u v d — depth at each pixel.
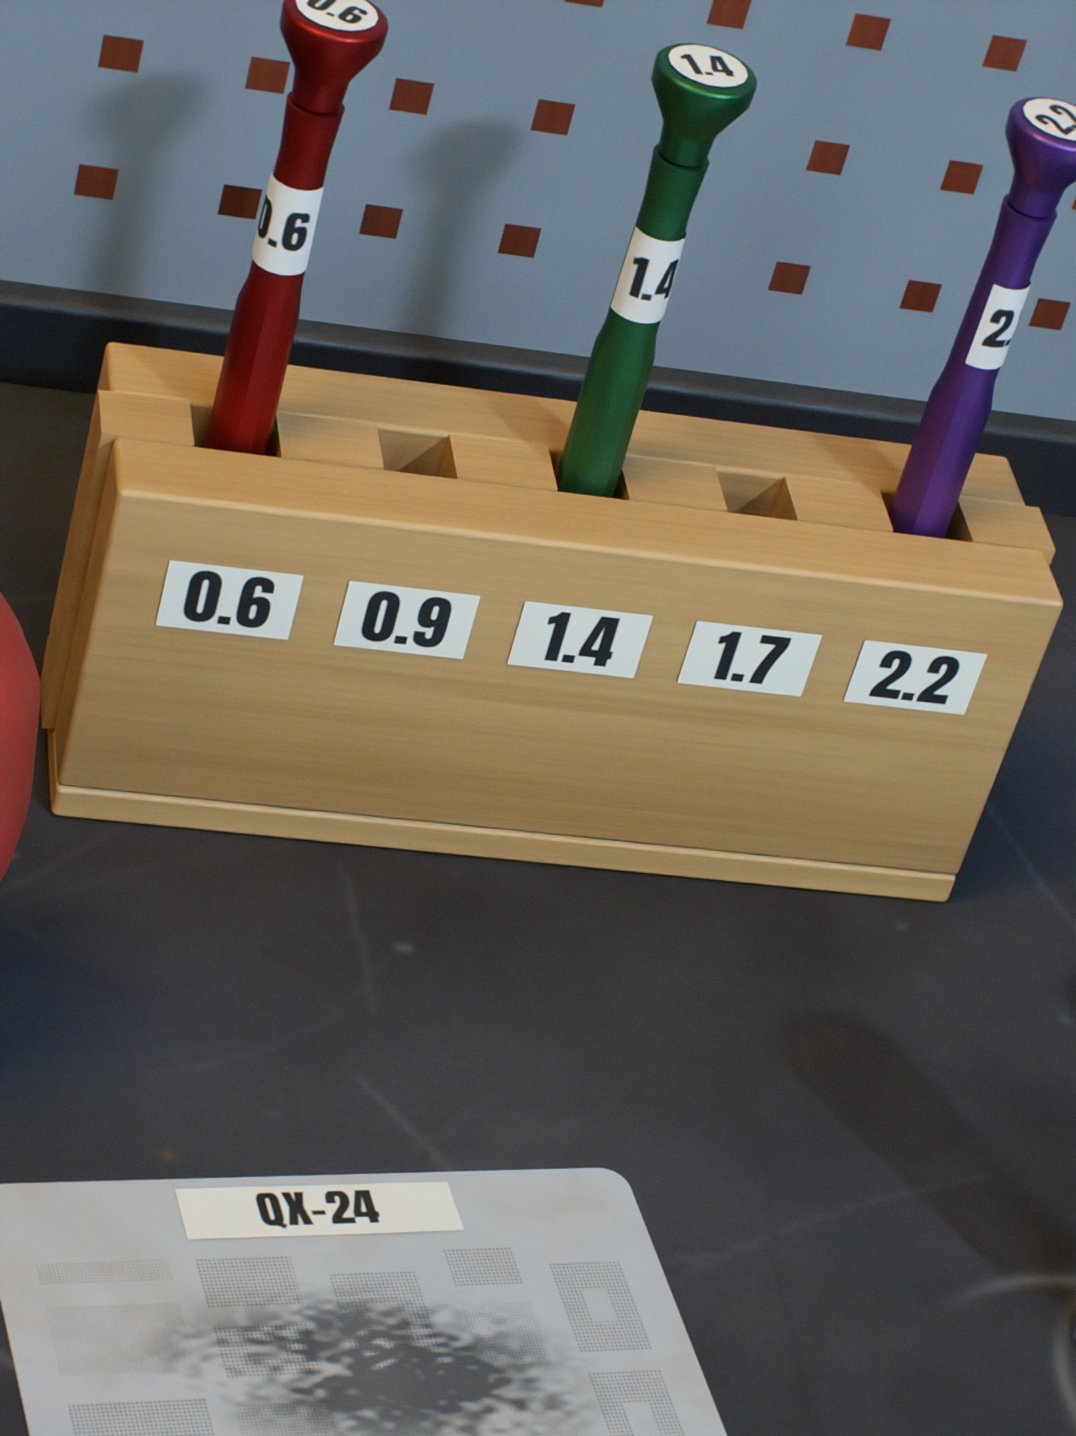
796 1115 0.578
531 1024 0.580
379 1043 0.568
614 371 0.573
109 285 0.681
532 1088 0.568
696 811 0.608
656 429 0.603
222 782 0.591
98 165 0.665
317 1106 0.555
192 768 0.589
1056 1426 0.539
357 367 0.691
